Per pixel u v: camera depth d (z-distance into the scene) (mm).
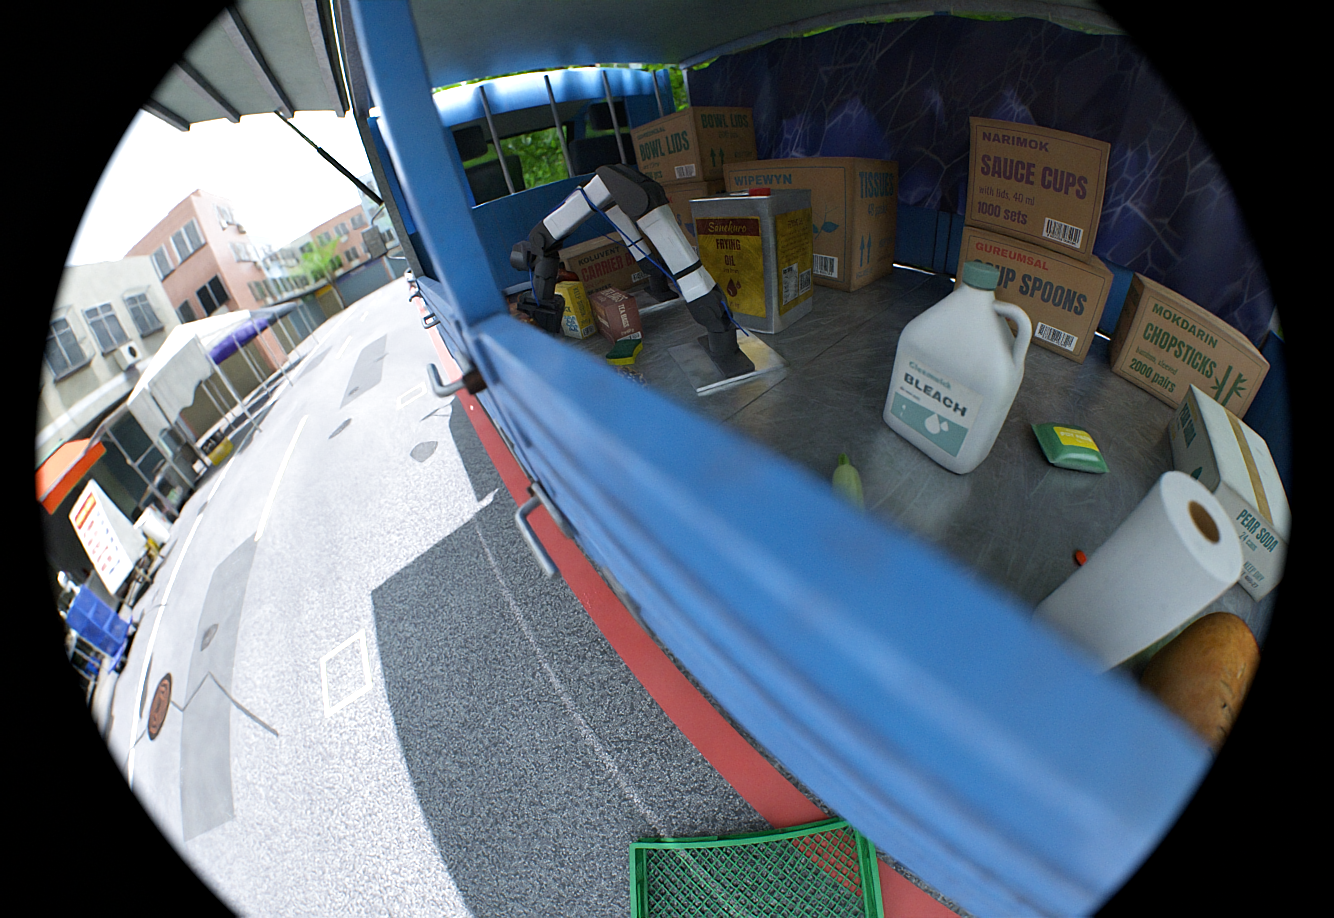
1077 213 388
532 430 218
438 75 725
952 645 54
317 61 319
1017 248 562
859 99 862
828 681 79
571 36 770
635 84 1297
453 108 942
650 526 132
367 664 1134
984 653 51
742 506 92
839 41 728
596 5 590
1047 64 296
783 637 87
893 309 873
